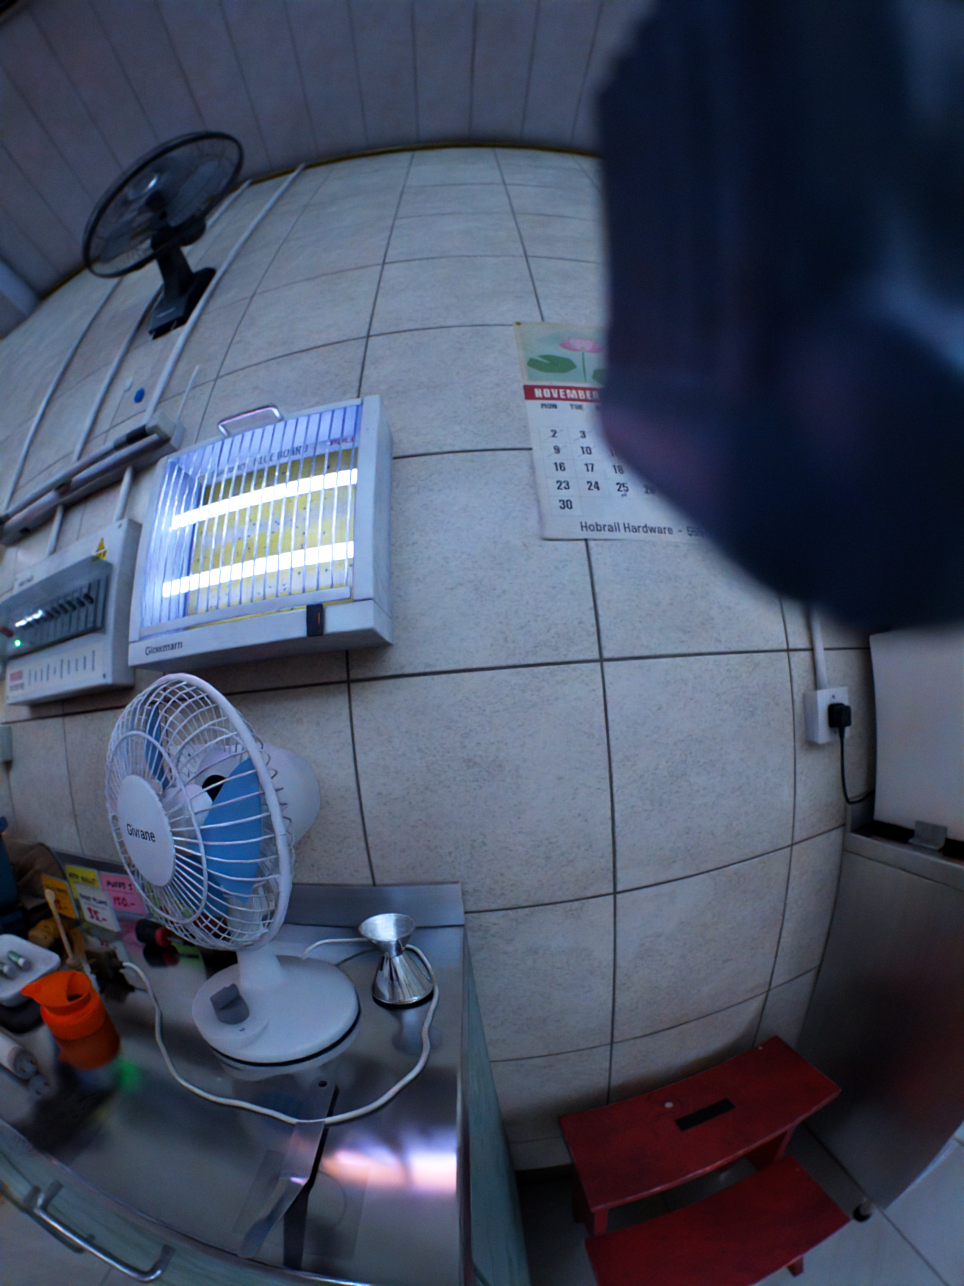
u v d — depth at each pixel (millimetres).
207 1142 100
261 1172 94
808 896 539
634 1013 508
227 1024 207
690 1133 308
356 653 493
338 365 499
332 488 478
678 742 523
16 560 421
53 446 431
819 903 541
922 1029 254
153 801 193
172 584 374
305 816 332
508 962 496
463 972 370
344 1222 75
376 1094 188
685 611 529
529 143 555
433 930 464
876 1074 296
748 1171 378
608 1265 175
